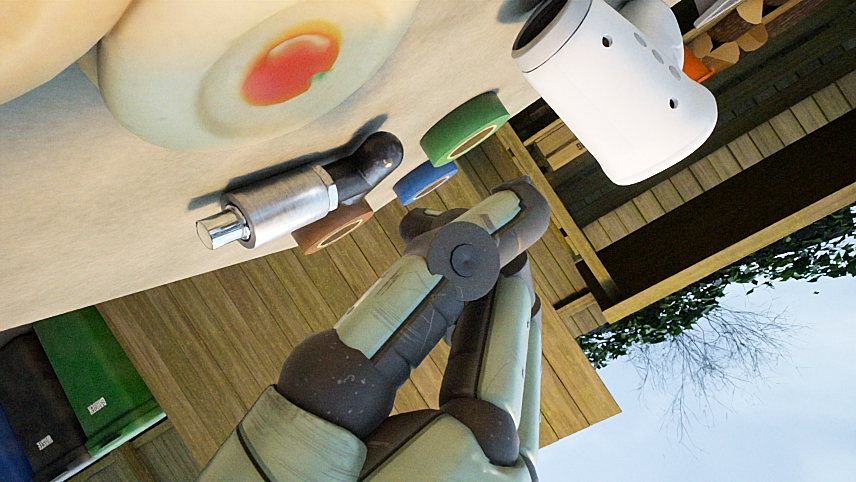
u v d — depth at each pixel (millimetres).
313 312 1718
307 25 76
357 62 100
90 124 94
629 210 2362
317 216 193
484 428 78
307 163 201
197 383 1907
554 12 180
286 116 104
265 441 70
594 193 2391
